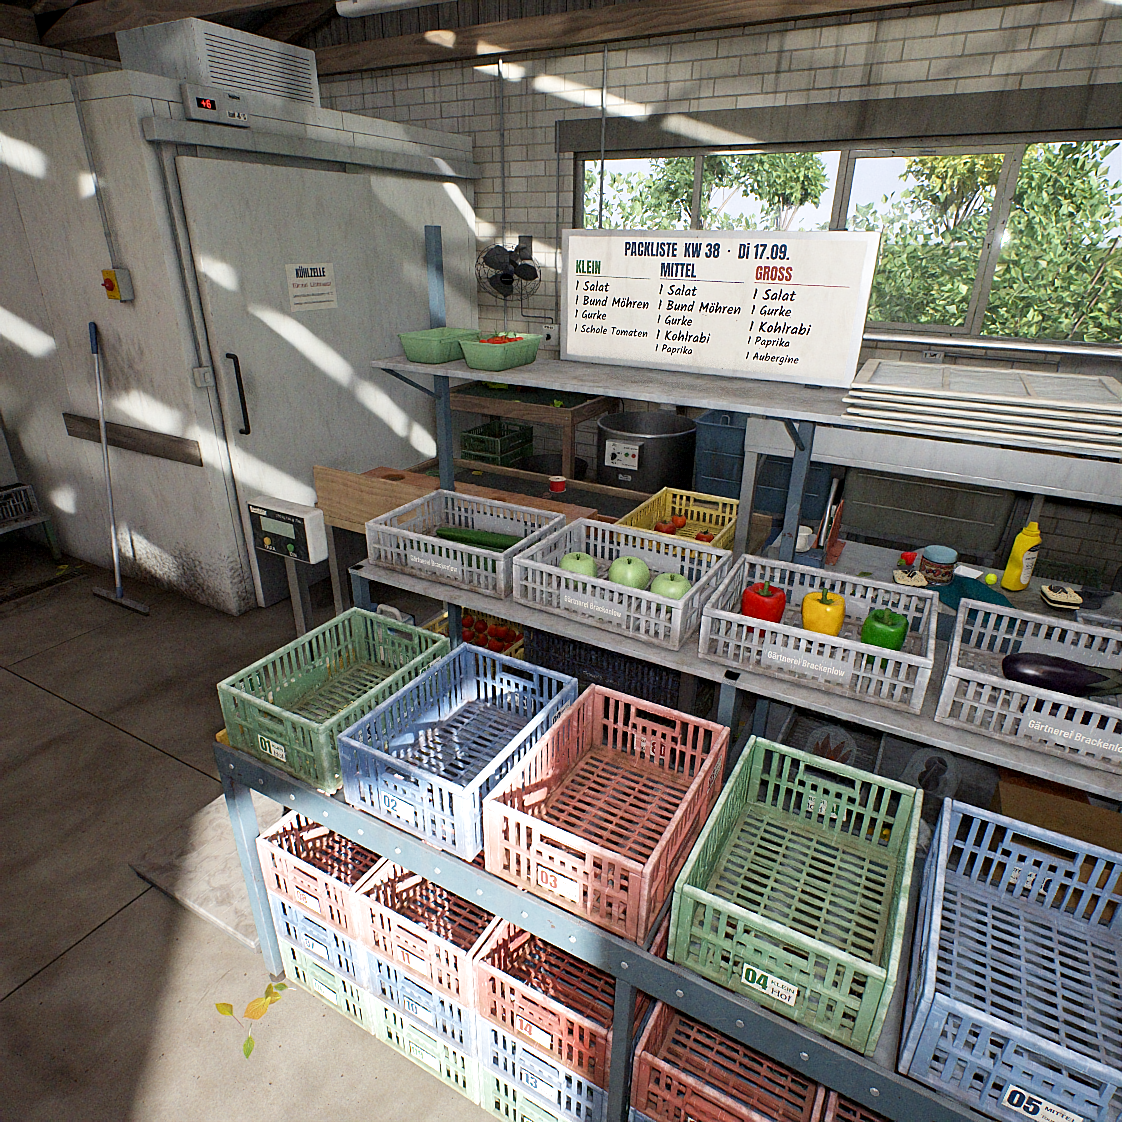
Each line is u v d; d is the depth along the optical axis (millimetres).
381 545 1757
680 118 3785
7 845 2251
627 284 1550
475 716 1649
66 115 2888
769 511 3694
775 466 3580
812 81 3447
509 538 1859
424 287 4279
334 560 2554
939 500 3268
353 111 4738
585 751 1531
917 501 3317
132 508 3719
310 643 2153
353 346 3805
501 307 4722
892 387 1125
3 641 3363
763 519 2407
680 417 4245
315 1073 1652
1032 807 1882
